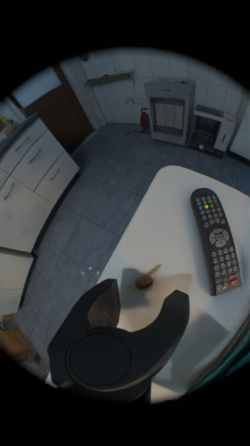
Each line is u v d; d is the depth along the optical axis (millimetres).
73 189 1295
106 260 956
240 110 531
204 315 136
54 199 1095
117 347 50
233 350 88
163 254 182
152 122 989
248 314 111
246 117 469
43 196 963
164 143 1232
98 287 116
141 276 178
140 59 492
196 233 179
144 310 160
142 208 213
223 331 116
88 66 632
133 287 171
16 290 856
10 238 765
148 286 151
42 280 1030
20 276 893
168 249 182
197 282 156
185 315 73
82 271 970
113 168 1253
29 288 1038
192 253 172
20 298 972
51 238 1157
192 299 150
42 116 893
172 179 218
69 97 987
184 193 204
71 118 1253
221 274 136
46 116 937
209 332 123
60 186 1095
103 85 943
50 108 902
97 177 1262
